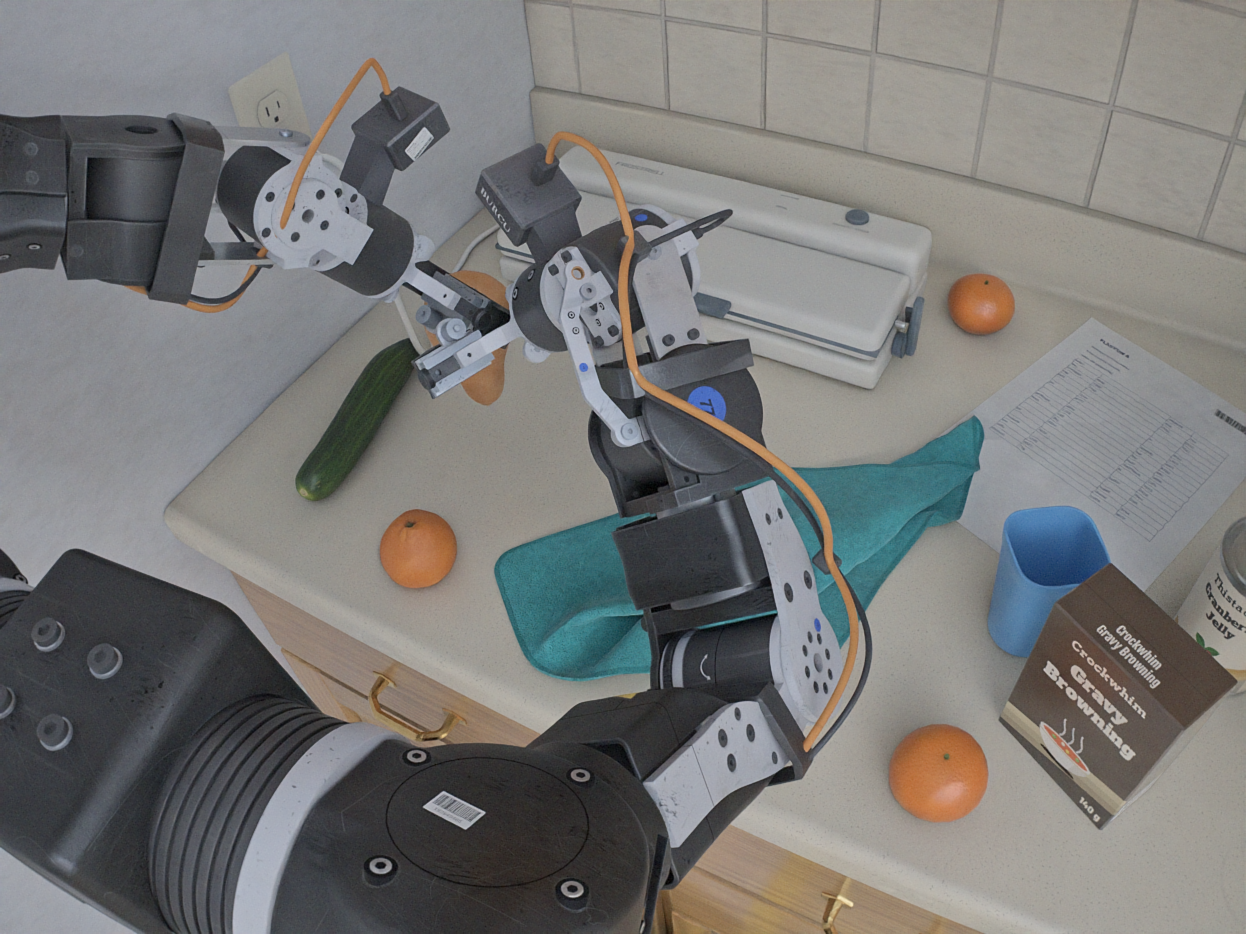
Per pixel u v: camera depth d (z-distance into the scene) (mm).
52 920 785
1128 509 725
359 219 549
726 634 482
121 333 700
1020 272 922
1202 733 591
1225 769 571
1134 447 769
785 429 809
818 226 869
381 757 316
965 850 556
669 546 471
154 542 796
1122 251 850
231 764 299
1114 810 531
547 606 700
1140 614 501
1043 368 840
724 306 830
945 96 854
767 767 416
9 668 304
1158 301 863
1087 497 737
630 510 507
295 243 513
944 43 818
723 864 723
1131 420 790
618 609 669
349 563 740
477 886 263
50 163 413
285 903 273
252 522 775
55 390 660
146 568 796
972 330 861
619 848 292
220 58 695
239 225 517
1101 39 743
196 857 284
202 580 864
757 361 869
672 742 374
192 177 462
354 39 815
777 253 868
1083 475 752
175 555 823
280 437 842
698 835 370
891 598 688
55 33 563
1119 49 740
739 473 466
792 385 845
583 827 295
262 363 851
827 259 858
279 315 851
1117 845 547
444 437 828
